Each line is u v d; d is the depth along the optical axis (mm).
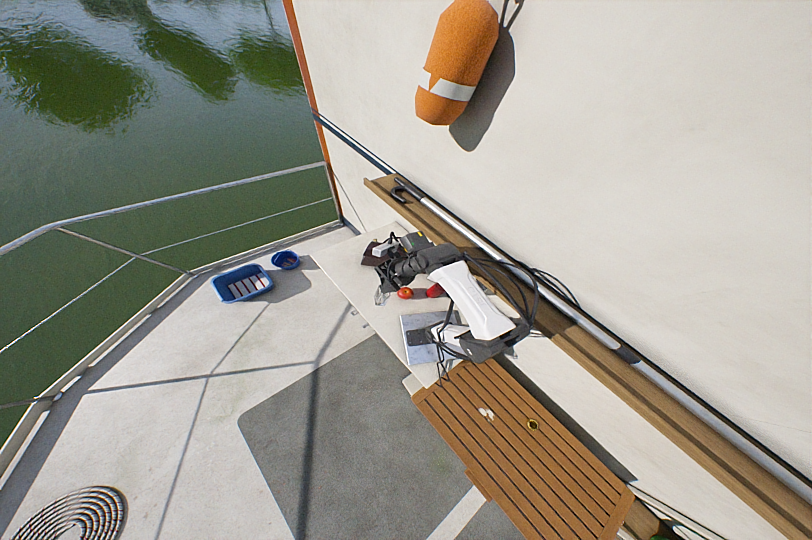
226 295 1372
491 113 422
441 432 869
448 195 664
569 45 293
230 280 1469
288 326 1384
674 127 272
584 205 403
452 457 1130
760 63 210
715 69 229
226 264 1562
